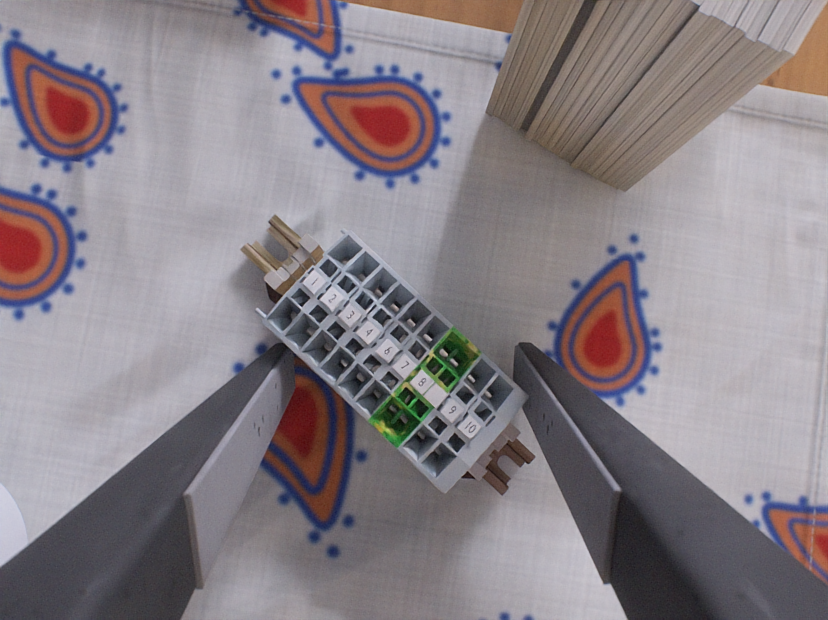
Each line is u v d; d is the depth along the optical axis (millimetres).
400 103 172
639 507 78
